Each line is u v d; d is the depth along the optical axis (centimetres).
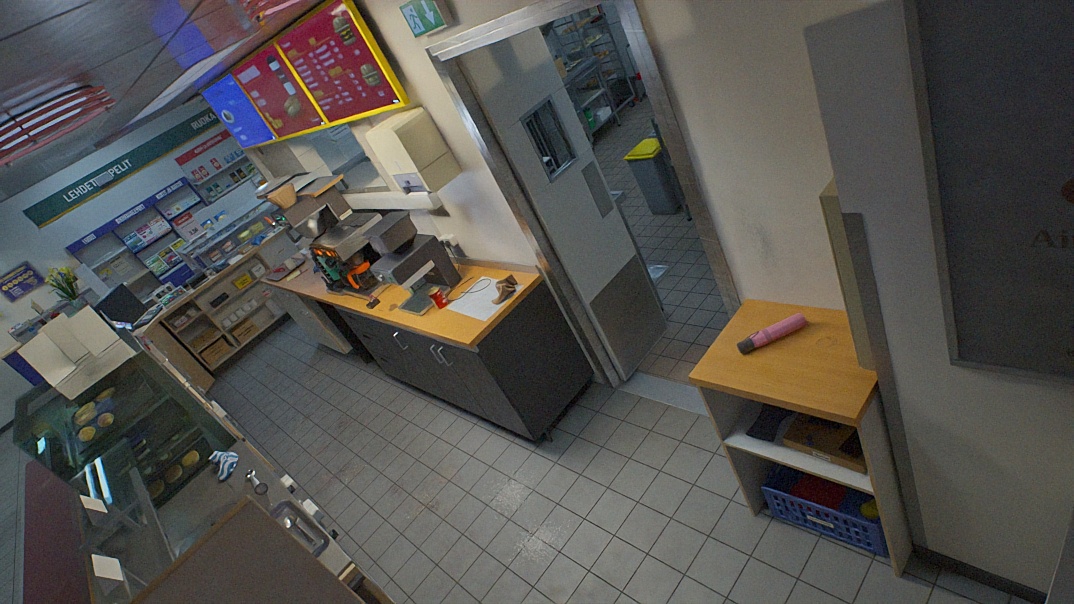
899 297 150.4
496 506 328.7
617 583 260.9
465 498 344.4
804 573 229.8
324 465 436.3
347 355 567.8
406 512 357.2
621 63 752.2
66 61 101.2
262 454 489.7
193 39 163.3
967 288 136.2
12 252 868.0
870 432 179.5
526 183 294.2
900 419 177.8
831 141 135.1
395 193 379.1
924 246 137.0
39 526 570.5
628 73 801.6
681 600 242.6
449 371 361.5
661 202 498.8
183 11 115.0
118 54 122.1
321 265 437.6
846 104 127.5
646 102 772.9
